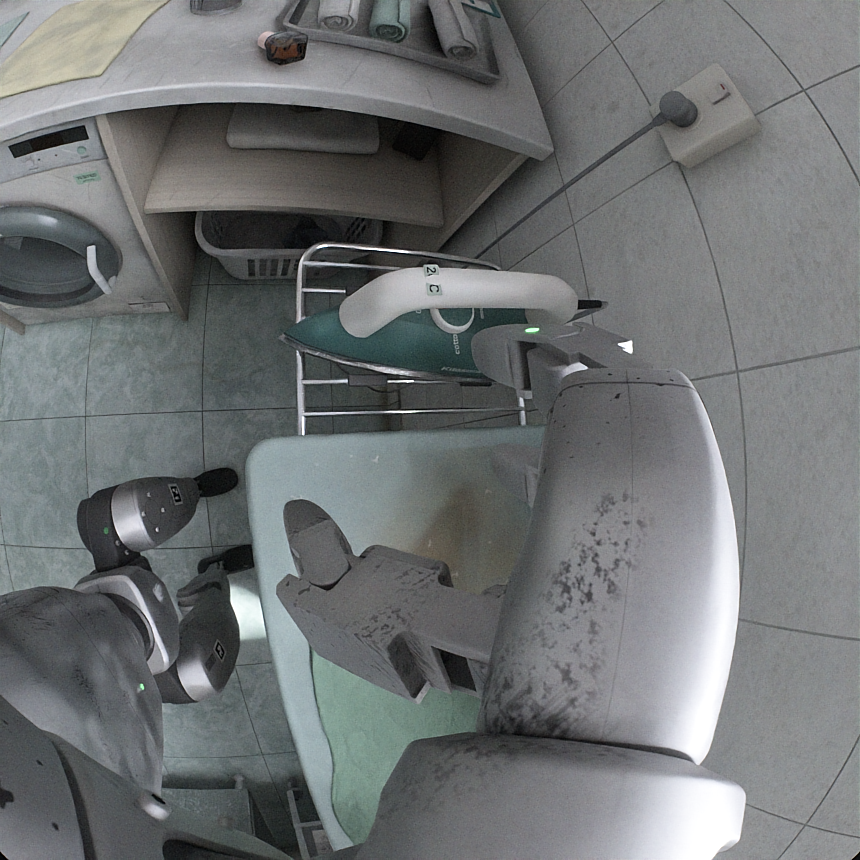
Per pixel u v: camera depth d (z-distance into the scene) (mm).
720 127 230
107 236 554
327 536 100
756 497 282
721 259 298
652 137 336
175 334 1012
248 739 952
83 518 357
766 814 151
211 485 991
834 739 130
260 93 303
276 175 605
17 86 141
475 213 730
